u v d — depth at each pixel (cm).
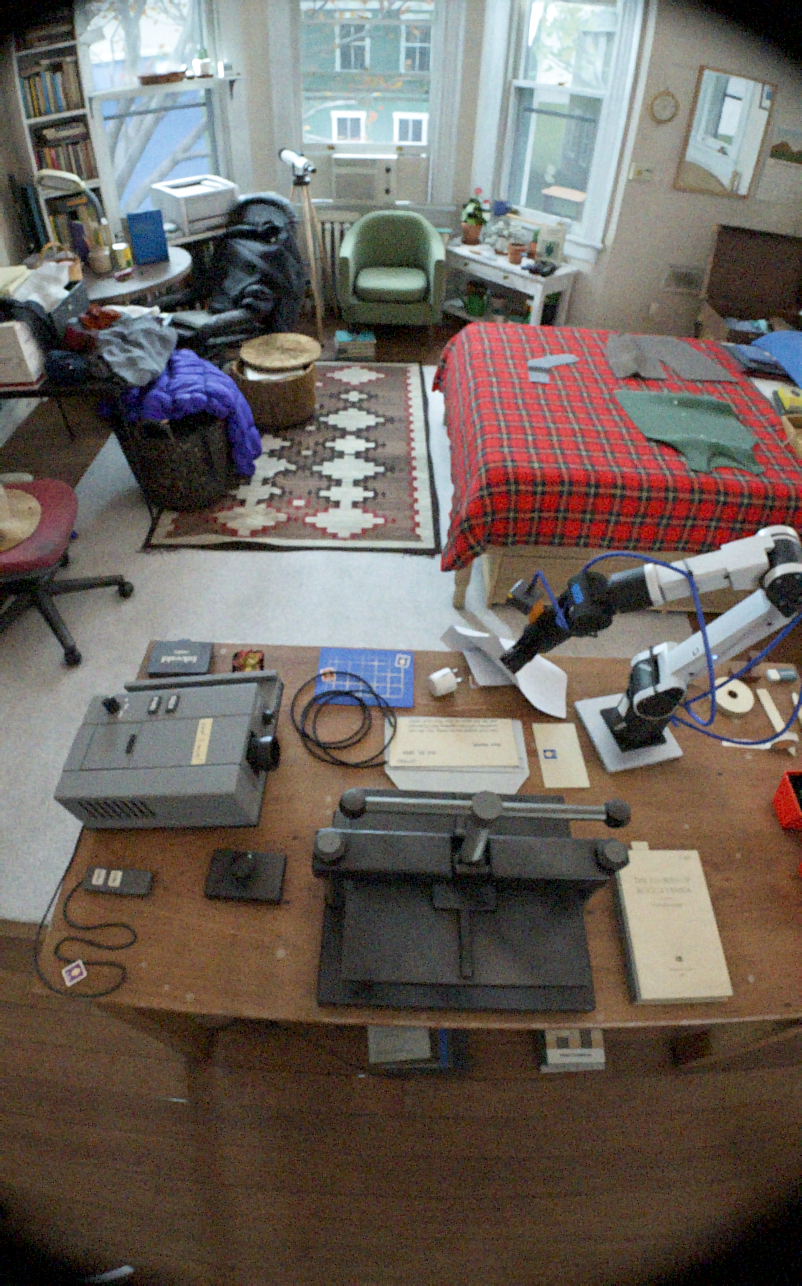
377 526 272.3
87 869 87.8
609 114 300.6
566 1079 136.6
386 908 74.7
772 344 273.9
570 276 365.2
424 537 267.9
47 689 209.1
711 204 321.5
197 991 79.0
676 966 79.4
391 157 370.2
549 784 100.8
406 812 62.0
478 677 114.3
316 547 261.8
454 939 72.3
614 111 297.9
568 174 342.6
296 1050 140.3
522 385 243.0
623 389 244.2
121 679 212.9
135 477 268.0
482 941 72.2
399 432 326.3
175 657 115.3
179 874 89.7
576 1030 136.9
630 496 201.6
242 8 309.8
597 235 345.1
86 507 278.7
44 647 221.8
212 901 87.2
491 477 202.9
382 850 71.1
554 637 92.5
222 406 248.6
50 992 77.7
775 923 85.5
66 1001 144.8
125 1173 120.6
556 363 257.3
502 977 69.5
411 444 318.6
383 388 359.8
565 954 71.2
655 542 210.1
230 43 319.2
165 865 90.5
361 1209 118.5
